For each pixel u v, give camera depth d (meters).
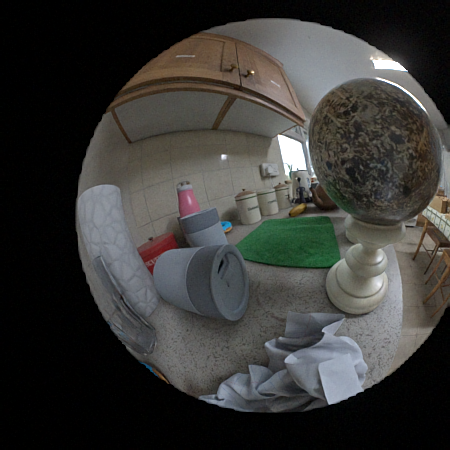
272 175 0.687
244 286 0.121
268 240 0.258
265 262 0.182
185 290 0.056
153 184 0.237
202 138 0.358
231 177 0.509
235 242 0.293
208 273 0.065
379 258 0.060
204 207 0.425
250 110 0.319
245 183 0.574
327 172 0.052
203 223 0.165
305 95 0.816
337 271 0.103
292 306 0.093
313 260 0.159
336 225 0.267
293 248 0.208
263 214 0.529
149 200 0.232
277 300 0.106
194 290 0.056
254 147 0.586
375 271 0.056
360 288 0.066
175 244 0.240
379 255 0.063
